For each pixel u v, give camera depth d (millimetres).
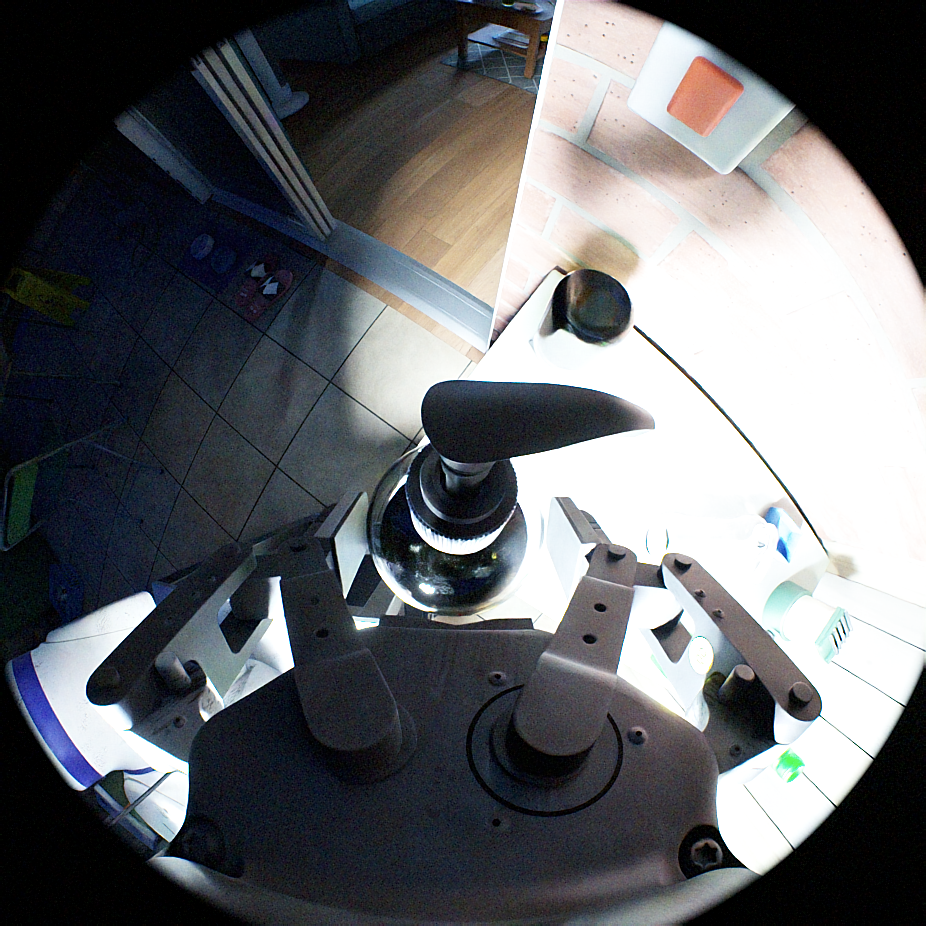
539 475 422
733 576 429
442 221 1194
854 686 287
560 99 170
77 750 122
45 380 1256
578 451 419
